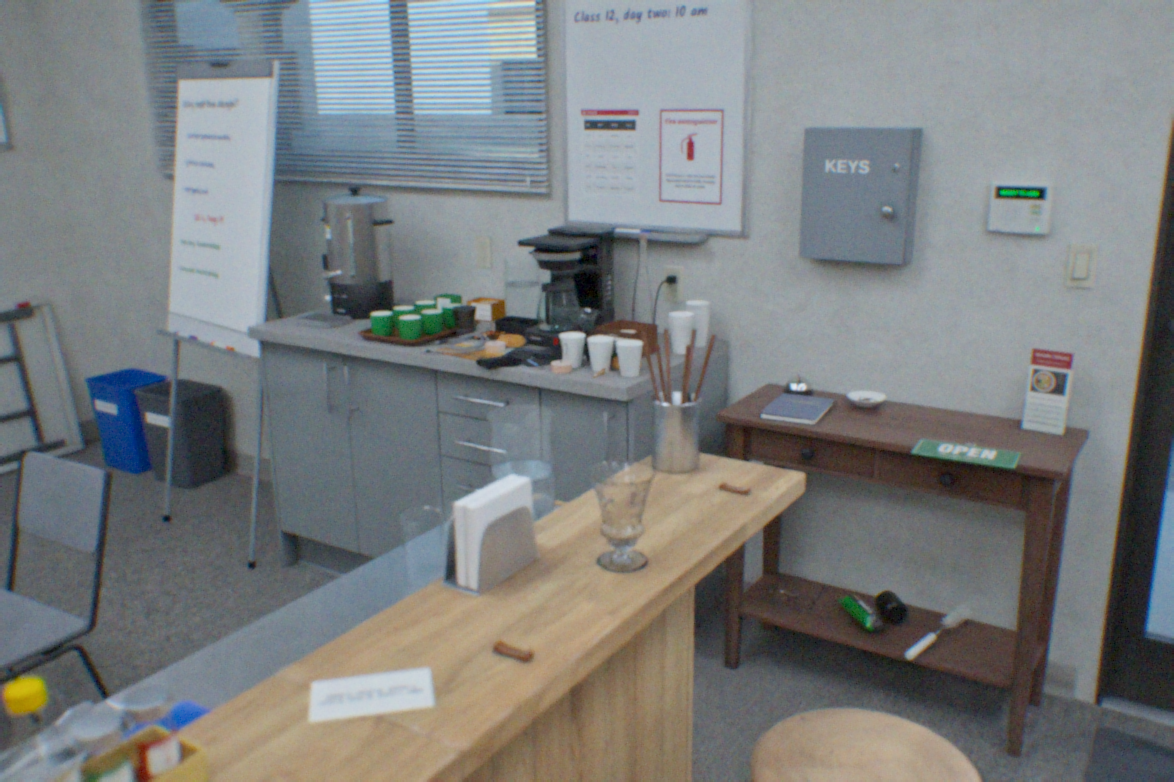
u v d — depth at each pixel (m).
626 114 3.285
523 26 3.394
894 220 2.834
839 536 3.246
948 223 2.847
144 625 3.440
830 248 2.949
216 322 3.868
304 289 4.294
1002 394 2.877
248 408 4.675
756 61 3.031
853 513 3.202
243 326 3.742
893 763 1.501
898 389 3.033
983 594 3.041
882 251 2.872
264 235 3.640
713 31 3.068
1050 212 2.691
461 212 3.754
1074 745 2.758
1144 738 2.766
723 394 3.307
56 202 5.004
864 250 2.898
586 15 3.281
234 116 3.725
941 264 2.883
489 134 3.566
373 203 3.569
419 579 1.722
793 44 2.961
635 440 2.862
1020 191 2.706
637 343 2.909
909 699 2.970
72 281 5.124
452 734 1.052
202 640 3.340
